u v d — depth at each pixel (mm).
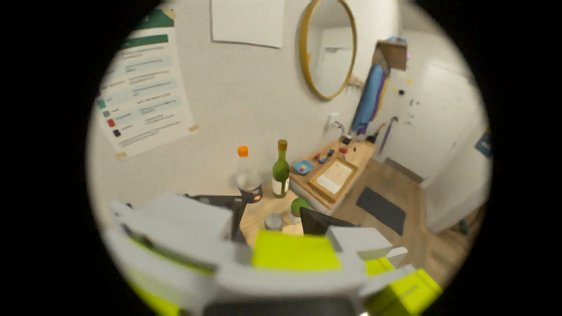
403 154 1882
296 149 678
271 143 515
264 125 438
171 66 162
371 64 814
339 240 55
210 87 247
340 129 1011
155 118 189
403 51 632
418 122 1492
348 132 1235
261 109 392
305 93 491
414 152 1705
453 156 1164
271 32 251
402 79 1416
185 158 288
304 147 729
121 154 154
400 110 1657
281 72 359
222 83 262
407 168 1891
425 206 1375
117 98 112
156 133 204
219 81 254
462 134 969
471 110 768
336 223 80
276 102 418
